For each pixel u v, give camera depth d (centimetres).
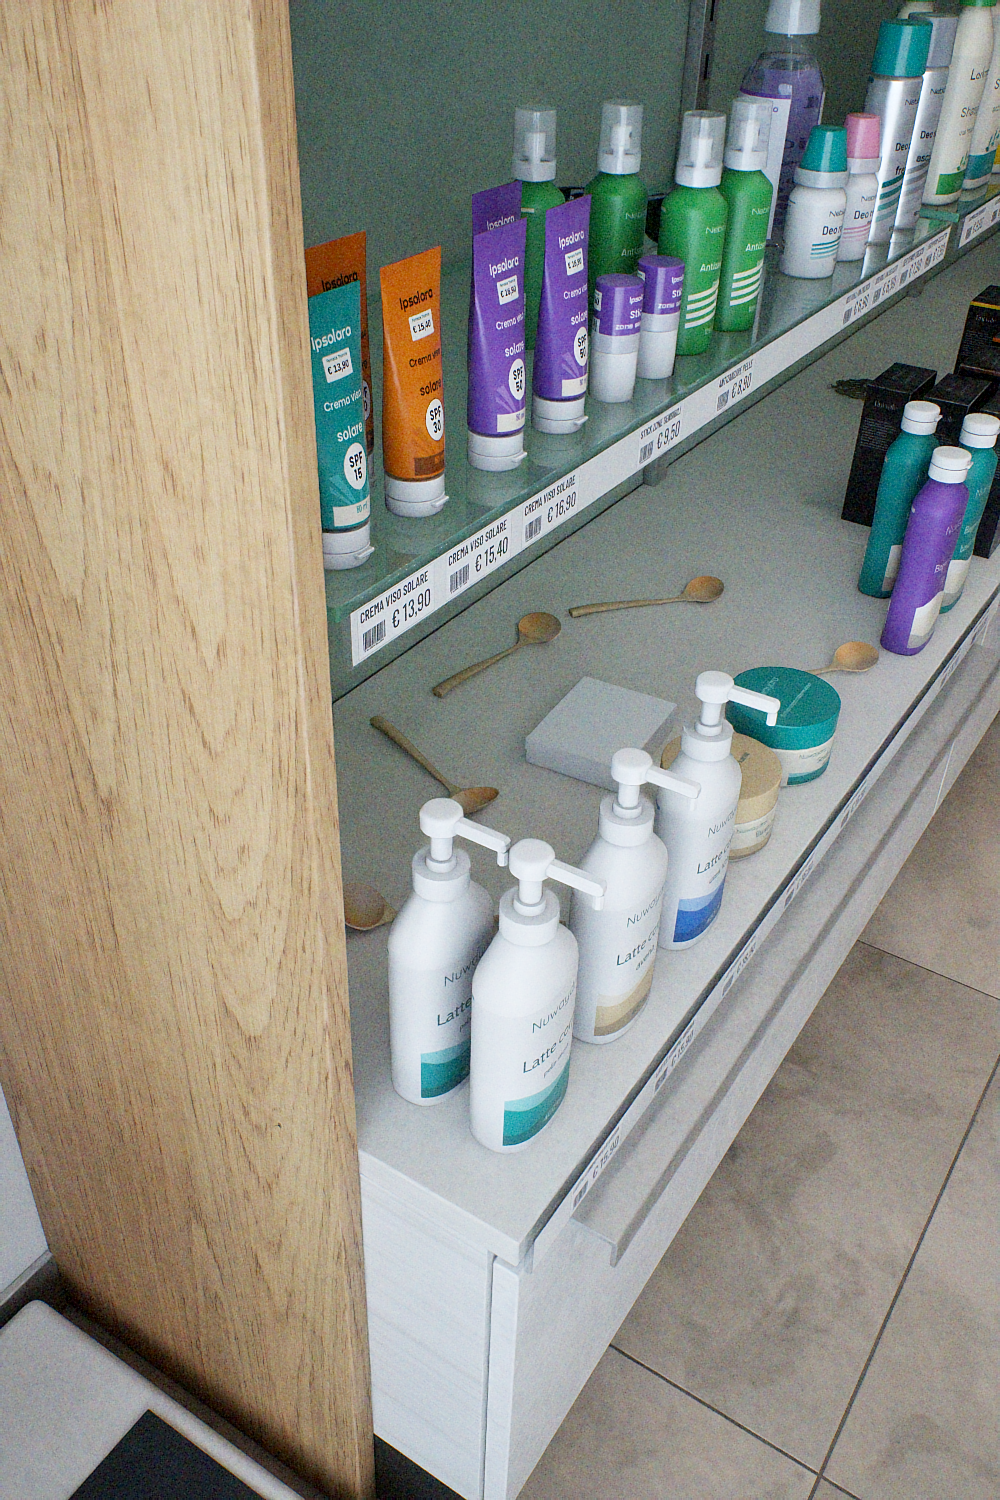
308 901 62.8
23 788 73.0
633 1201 79.3
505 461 72.7
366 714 113.4
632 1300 102.5
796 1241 119.9
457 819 69.3
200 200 45.4
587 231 73.9
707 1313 113.8
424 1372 85.6
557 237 71.3
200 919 69.3
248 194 44.1
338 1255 79.6
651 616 129.0
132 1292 102.8
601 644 124.3
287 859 62.0
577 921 78.1
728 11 133.5
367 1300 85.2
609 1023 82.1
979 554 141.6
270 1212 82.0
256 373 47.9
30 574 62.3
